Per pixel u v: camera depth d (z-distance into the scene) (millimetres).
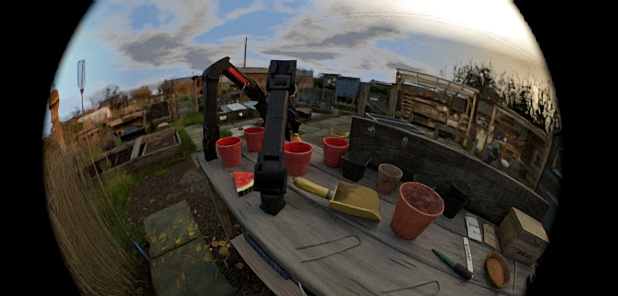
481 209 312
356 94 7322
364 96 2295
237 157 587
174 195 1458
